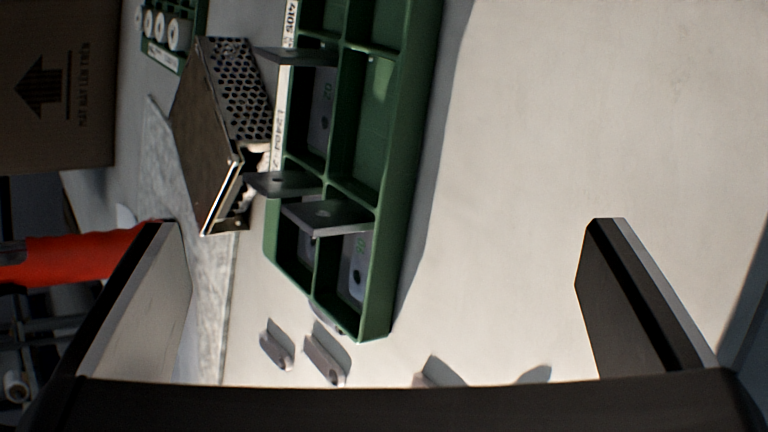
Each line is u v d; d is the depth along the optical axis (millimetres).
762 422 73
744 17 143
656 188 175
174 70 499
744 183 150
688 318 99
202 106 375
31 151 697
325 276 320
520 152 219
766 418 640
